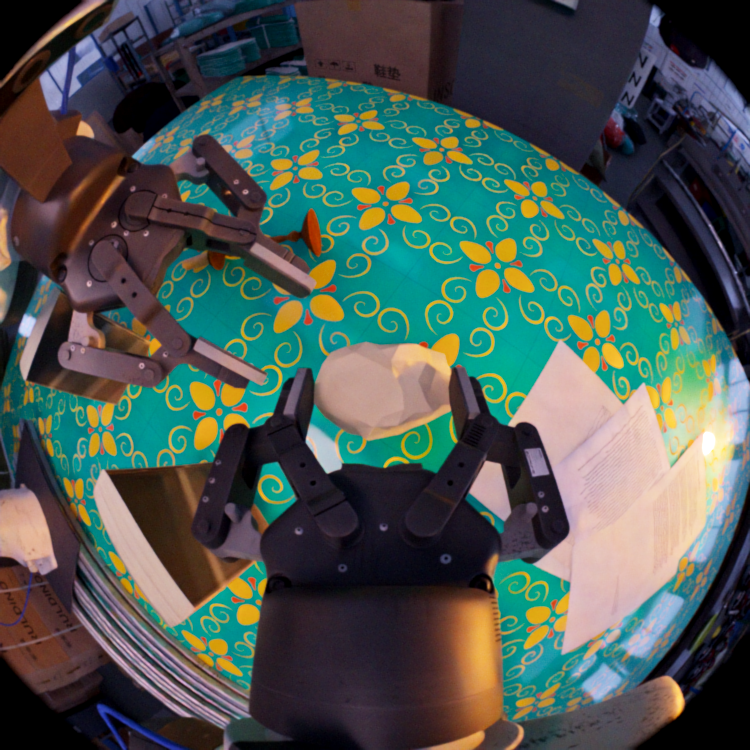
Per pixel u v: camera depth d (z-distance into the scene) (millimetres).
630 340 317
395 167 393
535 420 305
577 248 351
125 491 147
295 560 84
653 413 292
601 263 345
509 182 381
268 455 134
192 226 110
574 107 325
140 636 216
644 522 256
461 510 97
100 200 85
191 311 358
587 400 305
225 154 115
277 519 97
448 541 88
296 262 146
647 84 1988
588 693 167
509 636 244
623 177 1443
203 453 317
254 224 133
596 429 296
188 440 321
